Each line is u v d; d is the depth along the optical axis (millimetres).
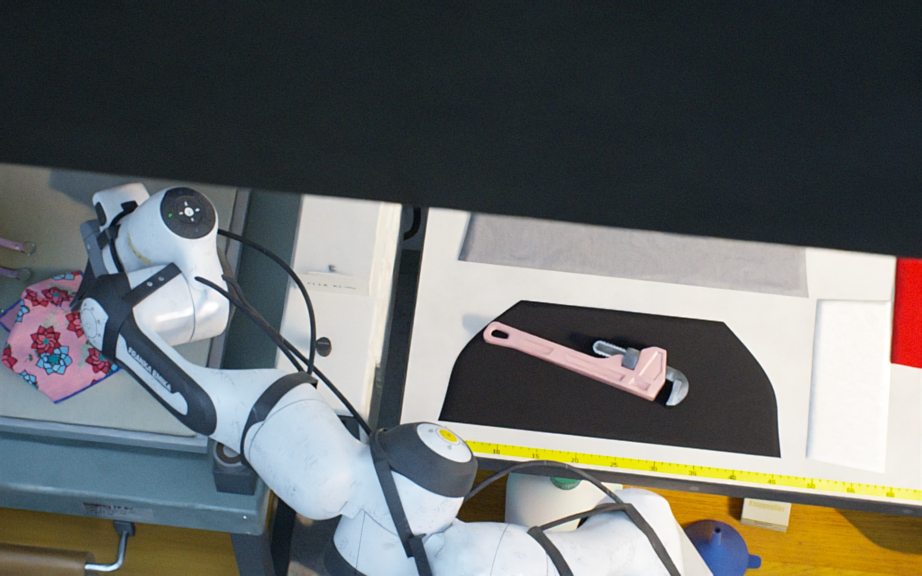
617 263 3585
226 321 3238
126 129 982
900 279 3579
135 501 3569
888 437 3493
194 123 971
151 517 3615
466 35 890
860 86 892
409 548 3026
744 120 922
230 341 3658
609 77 905
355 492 3026
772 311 3562
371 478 3021
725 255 3591
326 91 938
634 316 3556
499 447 3483
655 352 3508
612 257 3589
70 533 4154
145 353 3124
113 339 3156
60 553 3662
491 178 985
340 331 3481
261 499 3575
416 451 3002
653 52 887
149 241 3213
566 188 985
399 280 4560
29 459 3589
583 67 901
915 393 3517
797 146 935
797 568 4154
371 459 3024
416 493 3005
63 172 3677
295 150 982
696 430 3493
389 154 976
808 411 3506
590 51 891
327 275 3450
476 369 3525
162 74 940
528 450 3481
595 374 3502
